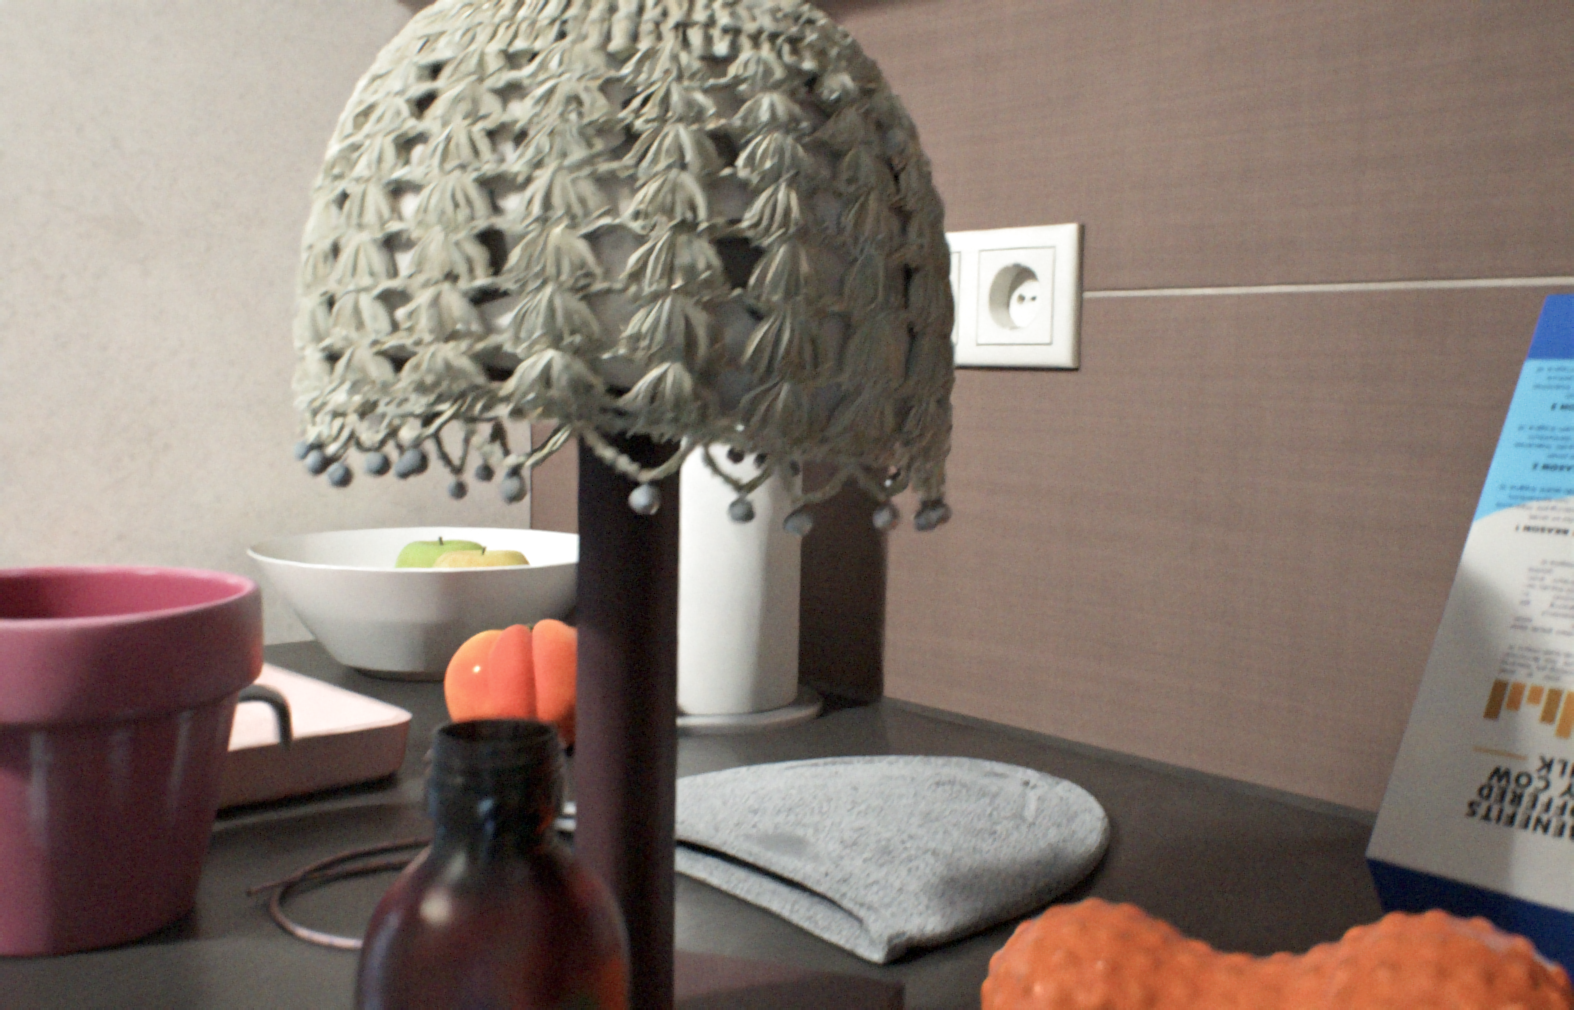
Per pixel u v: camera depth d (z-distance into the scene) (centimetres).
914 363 39.0
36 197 101.7
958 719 93.5
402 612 96.8
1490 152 68.7
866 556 99.4
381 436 36.9
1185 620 81.6
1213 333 79.6
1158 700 83.0
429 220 35.3
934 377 39.8
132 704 52.2
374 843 67.6
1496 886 48.0
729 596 90.2
